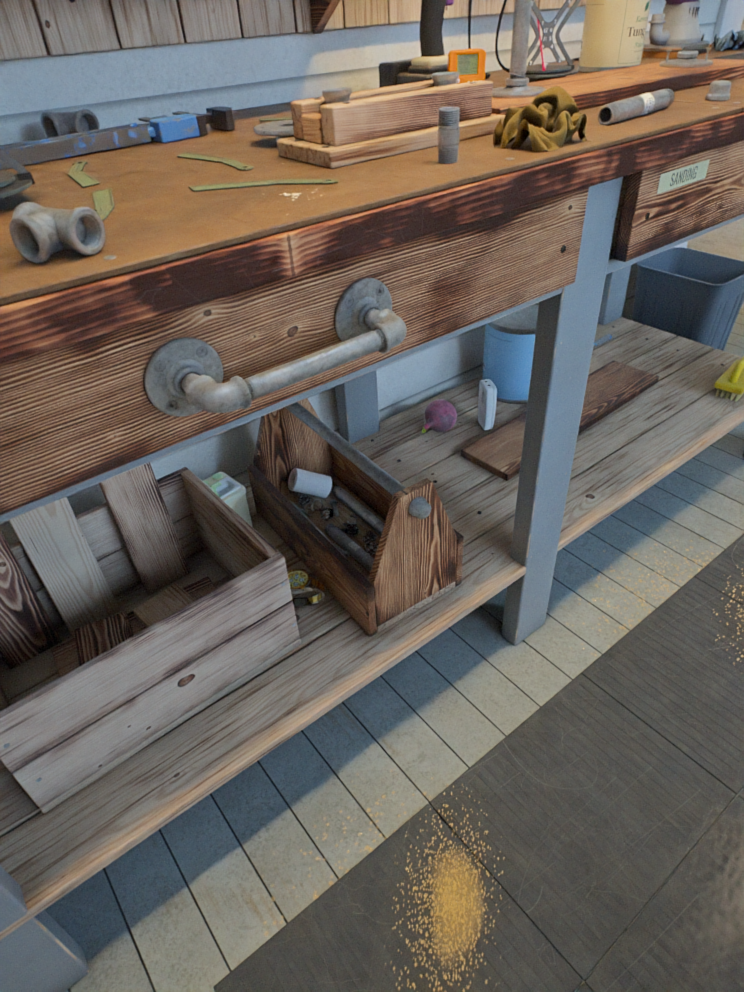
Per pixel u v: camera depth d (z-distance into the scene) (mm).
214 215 509
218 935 881
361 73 1106
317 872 938
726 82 825
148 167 674
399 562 947
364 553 1102
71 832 787
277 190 565
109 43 848
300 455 1241
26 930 733
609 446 1379
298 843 972
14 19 778
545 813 984
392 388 1520
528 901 891
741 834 946
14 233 426
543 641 1247
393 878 922
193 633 834
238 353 528
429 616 1029
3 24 774
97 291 417
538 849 943
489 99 714
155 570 1068
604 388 1538
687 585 1336
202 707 912
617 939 852
